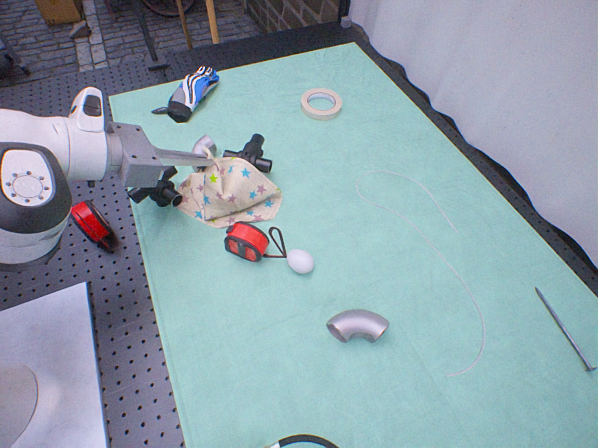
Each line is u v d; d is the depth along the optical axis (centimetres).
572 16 55.5
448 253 66.8
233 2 298.7
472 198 74.9
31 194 34.5
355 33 112.7
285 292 60.9
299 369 53.8
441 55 85.9
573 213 67.2
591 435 49.9
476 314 60.0
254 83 94.8
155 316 57.6
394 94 94.7
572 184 64.5
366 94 94.1
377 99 93.1
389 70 101.4
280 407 50.7
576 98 61.1
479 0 70.0
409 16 92.2
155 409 49.8
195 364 53.5
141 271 62.0
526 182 76.1
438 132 86.6
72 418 47.6
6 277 60.7
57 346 52.9
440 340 57.2
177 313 57.9
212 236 66.7
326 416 50.3
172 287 60.5
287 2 209.7
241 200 65.1
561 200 67.6
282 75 97.4
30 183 34.7
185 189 71.2
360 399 51.7
